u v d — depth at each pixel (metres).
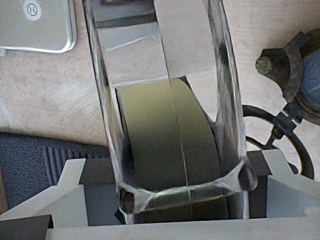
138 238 0.083
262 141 0.404
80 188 0.120
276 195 0.119
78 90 0.465
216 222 0.088
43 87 0.482
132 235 0.084
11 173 0.540
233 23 0.379
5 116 0.518
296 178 0.118
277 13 0.362
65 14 0.425
